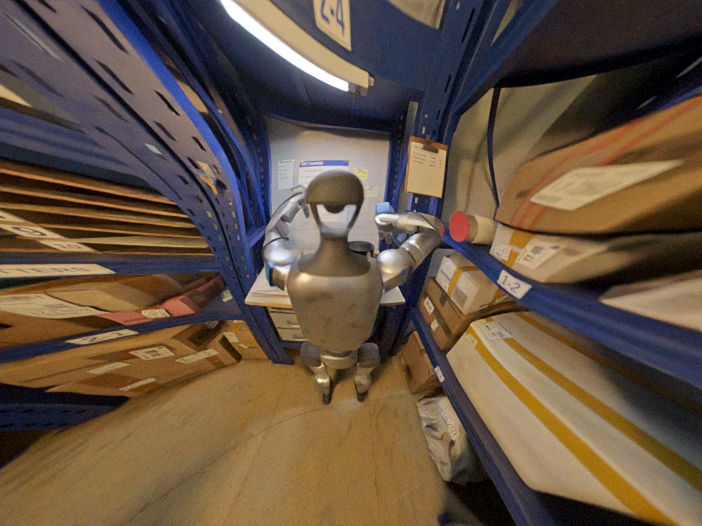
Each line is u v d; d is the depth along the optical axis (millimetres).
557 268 264
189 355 840
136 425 846
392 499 665
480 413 446
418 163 500
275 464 699
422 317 889
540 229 256
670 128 209
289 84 533
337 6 344
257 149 679
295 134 724
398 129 739
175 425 817
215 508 672
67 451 840
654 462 311
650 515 290
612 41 489
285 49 355
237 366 974
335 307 344
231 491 683
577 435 308
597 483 312
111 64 356
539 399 329
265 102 590
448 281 692
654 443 329
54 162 737
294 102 602
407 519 654
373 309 371
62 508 749
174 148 396
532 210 260
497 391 392
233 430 770
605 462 298
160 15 563
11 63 363
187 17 556
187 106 380
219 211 472
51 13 343
